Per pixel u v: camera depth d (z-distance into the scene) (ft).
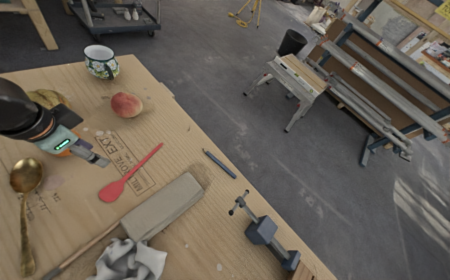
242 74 7.484
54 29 5.092
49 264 1.041
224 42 8.494
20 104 0.525
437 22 18.411
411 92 6.021
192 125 2.003
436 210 7.162
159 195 1.439
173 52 6.565
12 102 0.507
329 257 4.297
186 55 6.762
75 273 1.058
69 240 1.128
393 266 4.845
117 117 1.718
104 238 1.195
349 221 5.159
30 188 1.175
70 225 1.168
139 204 1.381
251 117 6.139
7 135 0.566
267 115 6.539
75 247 1.120
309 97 5.148
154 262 1.086
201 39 7.850
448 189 8.566
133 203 1.369
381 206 6.052
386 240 5.277
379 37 5.375
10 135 0.567
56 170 1.306
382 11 20.781
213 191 1.661
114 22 5.553
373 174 6.939
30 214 1.128
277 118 6.663
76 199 1.255
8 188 1.158
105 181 1.382
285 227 1.727
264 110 6.642
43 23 4.187
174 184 1.526
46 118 0.623
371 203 5.949
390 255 5.019
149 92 2.039
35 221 1.119
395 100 5.511
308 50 12.482
